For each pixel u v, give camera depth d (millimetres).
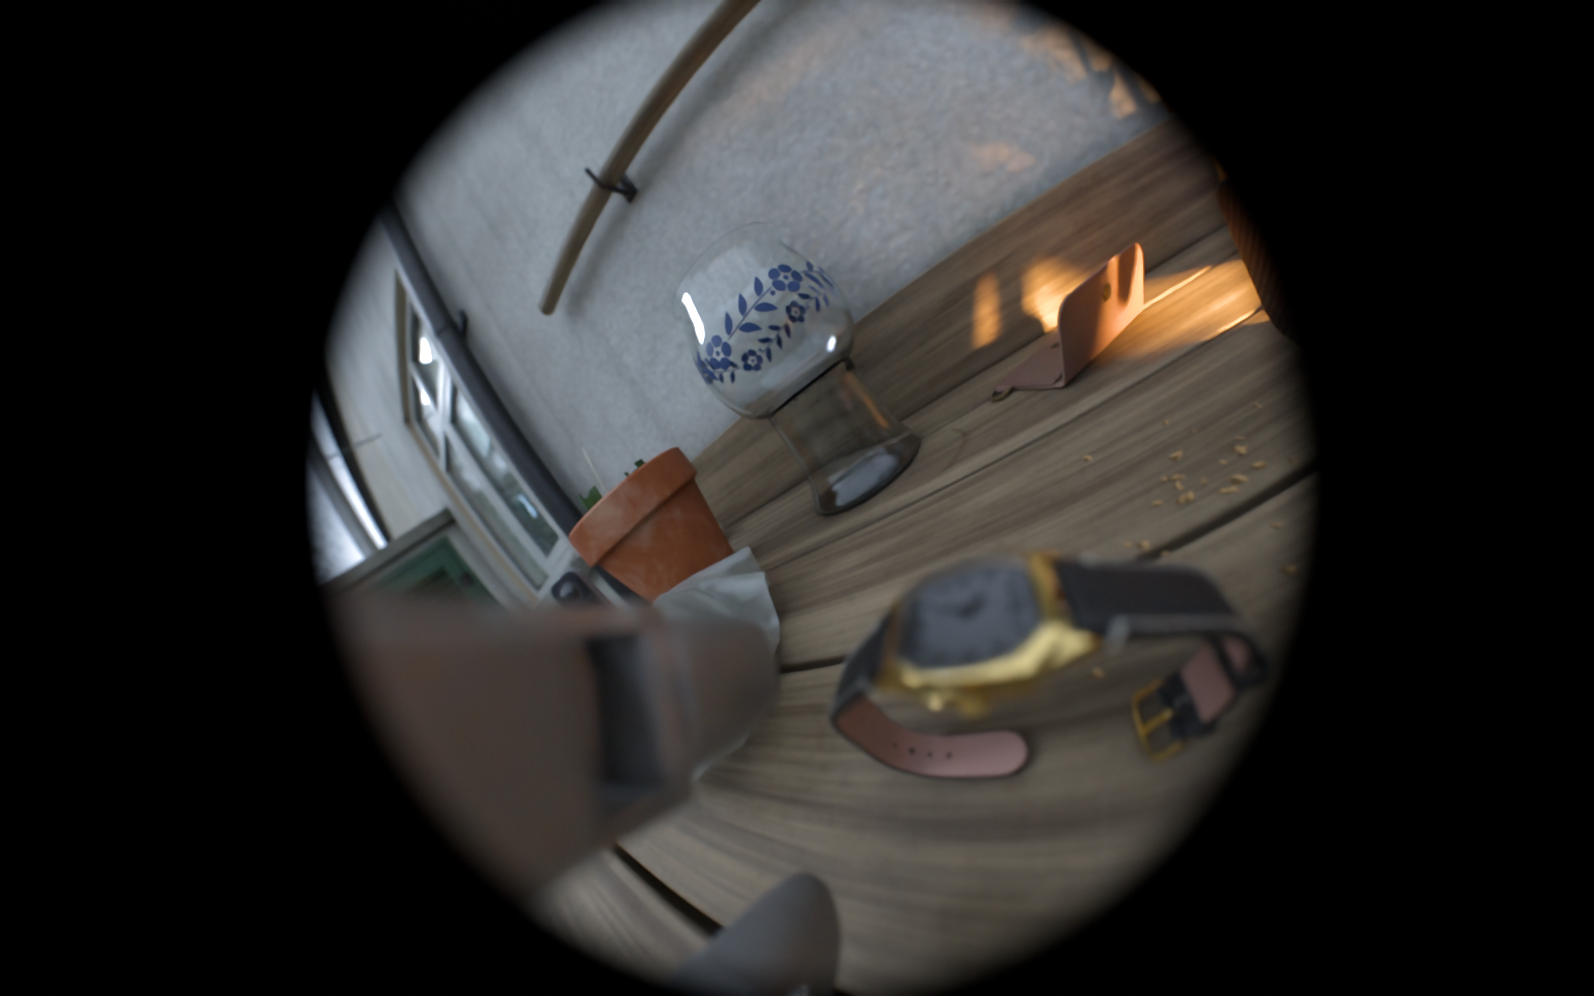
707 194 341
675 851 89
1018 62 185
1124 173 192
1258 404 70
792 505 406
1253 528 53
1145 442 107
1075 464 131
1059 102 194
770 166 310
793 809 86
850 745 98
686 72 235
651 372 492
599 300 453
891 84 234
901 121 253
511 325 533
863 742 70
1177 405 104
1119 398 139
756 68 250
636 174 343
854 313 373
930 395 368
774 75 251
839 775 90
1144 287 210
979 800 60
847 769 90
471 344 603
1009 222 257
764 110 276
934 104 235
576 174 355
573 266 402
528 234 423
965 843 53
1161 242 208
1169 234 201
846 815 76
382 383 984
